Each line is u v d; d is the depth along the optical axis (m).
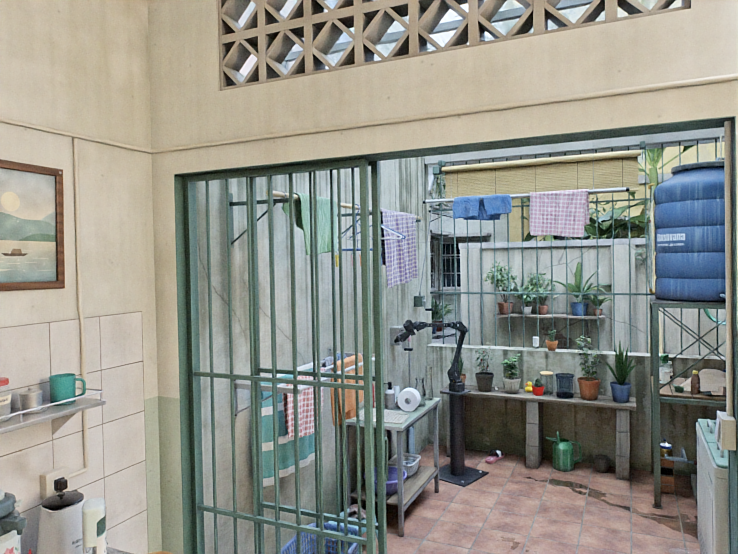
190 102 2.256
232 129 2.175
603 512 3.957
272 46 2.105
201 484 2.423
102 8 2.137
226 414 2.766
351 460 3.990
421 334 5.347
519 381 4.918
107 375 2.131
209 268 2.307
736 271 1.506
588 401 4.630
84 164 2.060
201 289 2.614
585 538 3.599
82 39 2.057
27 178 1.856
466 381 5.330
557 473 4.682
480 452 5.221
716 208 3.845
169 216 2.316
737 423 1.514
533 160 4.957
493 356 5.219
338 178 2.053
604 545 3.508
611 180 4.744
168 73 2.299
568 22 1.677
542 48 1.697
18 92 1.840
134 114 2.270
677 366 4.601
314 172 2.093
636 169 4.663
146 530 2.294
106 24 2.153
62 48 1.984
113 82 2.179
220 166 2.203
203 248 2.629
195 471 2.355
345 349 3.924
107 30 2.157
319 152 2.020
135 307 2.265
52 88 1.948
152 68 2.334
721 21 1.508
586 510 3.993
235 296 2.838
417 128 1.866
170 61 2.293
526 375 5.100
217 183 2.723
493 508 4.055
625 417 4.497
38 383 1.884
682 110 1.550
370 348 2.023
